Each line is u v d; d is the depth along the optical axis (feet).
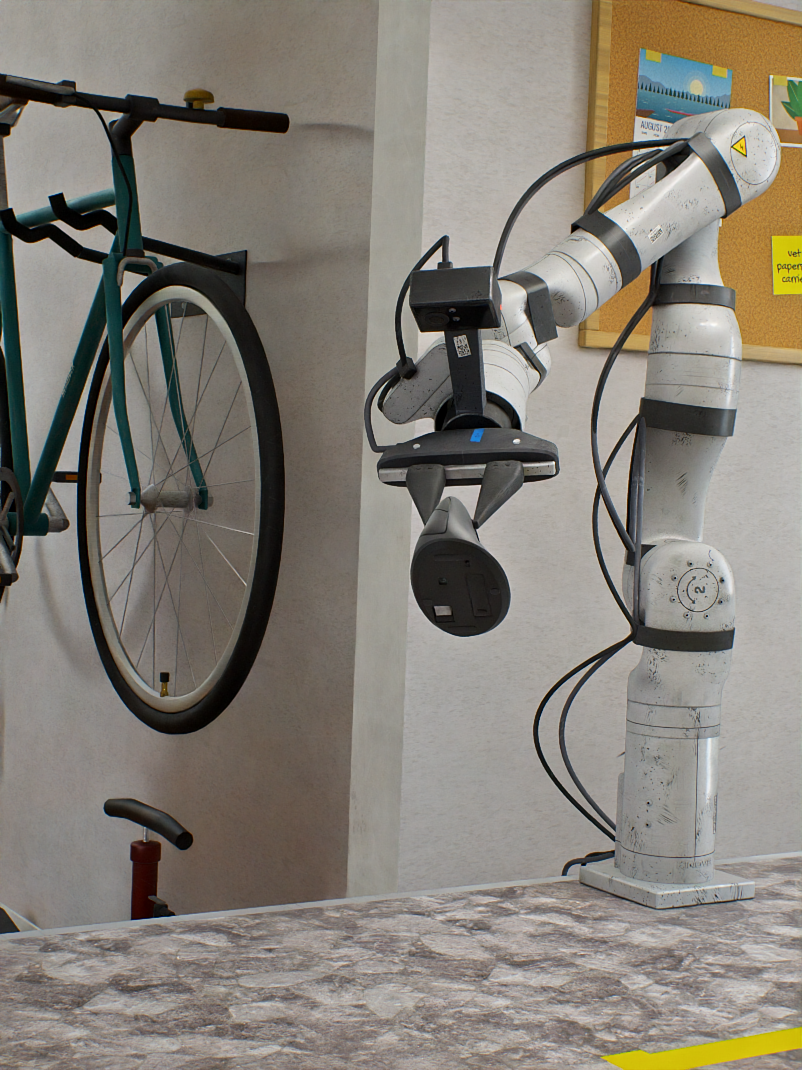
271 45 9.900
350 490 9.100
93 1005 4.468
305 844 9.451
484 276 4.691
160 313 9.078
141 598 11.305
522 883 6.020
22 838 13.066
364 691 7.325
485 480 4.720
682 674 5.772
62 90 8.645
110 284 8.974
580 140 7.361
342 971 4.853
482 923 5.426
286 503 9.681
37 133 12.994
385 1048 4.222
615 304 7.445
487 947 5.154
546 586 7.385
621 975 4.916
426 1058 4.161
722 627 5.807
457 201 7.073
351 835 7.399
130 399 11.494
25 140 13.205
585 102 7.365
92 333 9.502
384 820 7.179
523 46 7.196
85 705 12.072
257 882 9.910
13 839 13.226
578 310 5.519
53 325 12.671
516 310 5.371
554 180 7.305
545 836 7.446
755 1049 4.316
